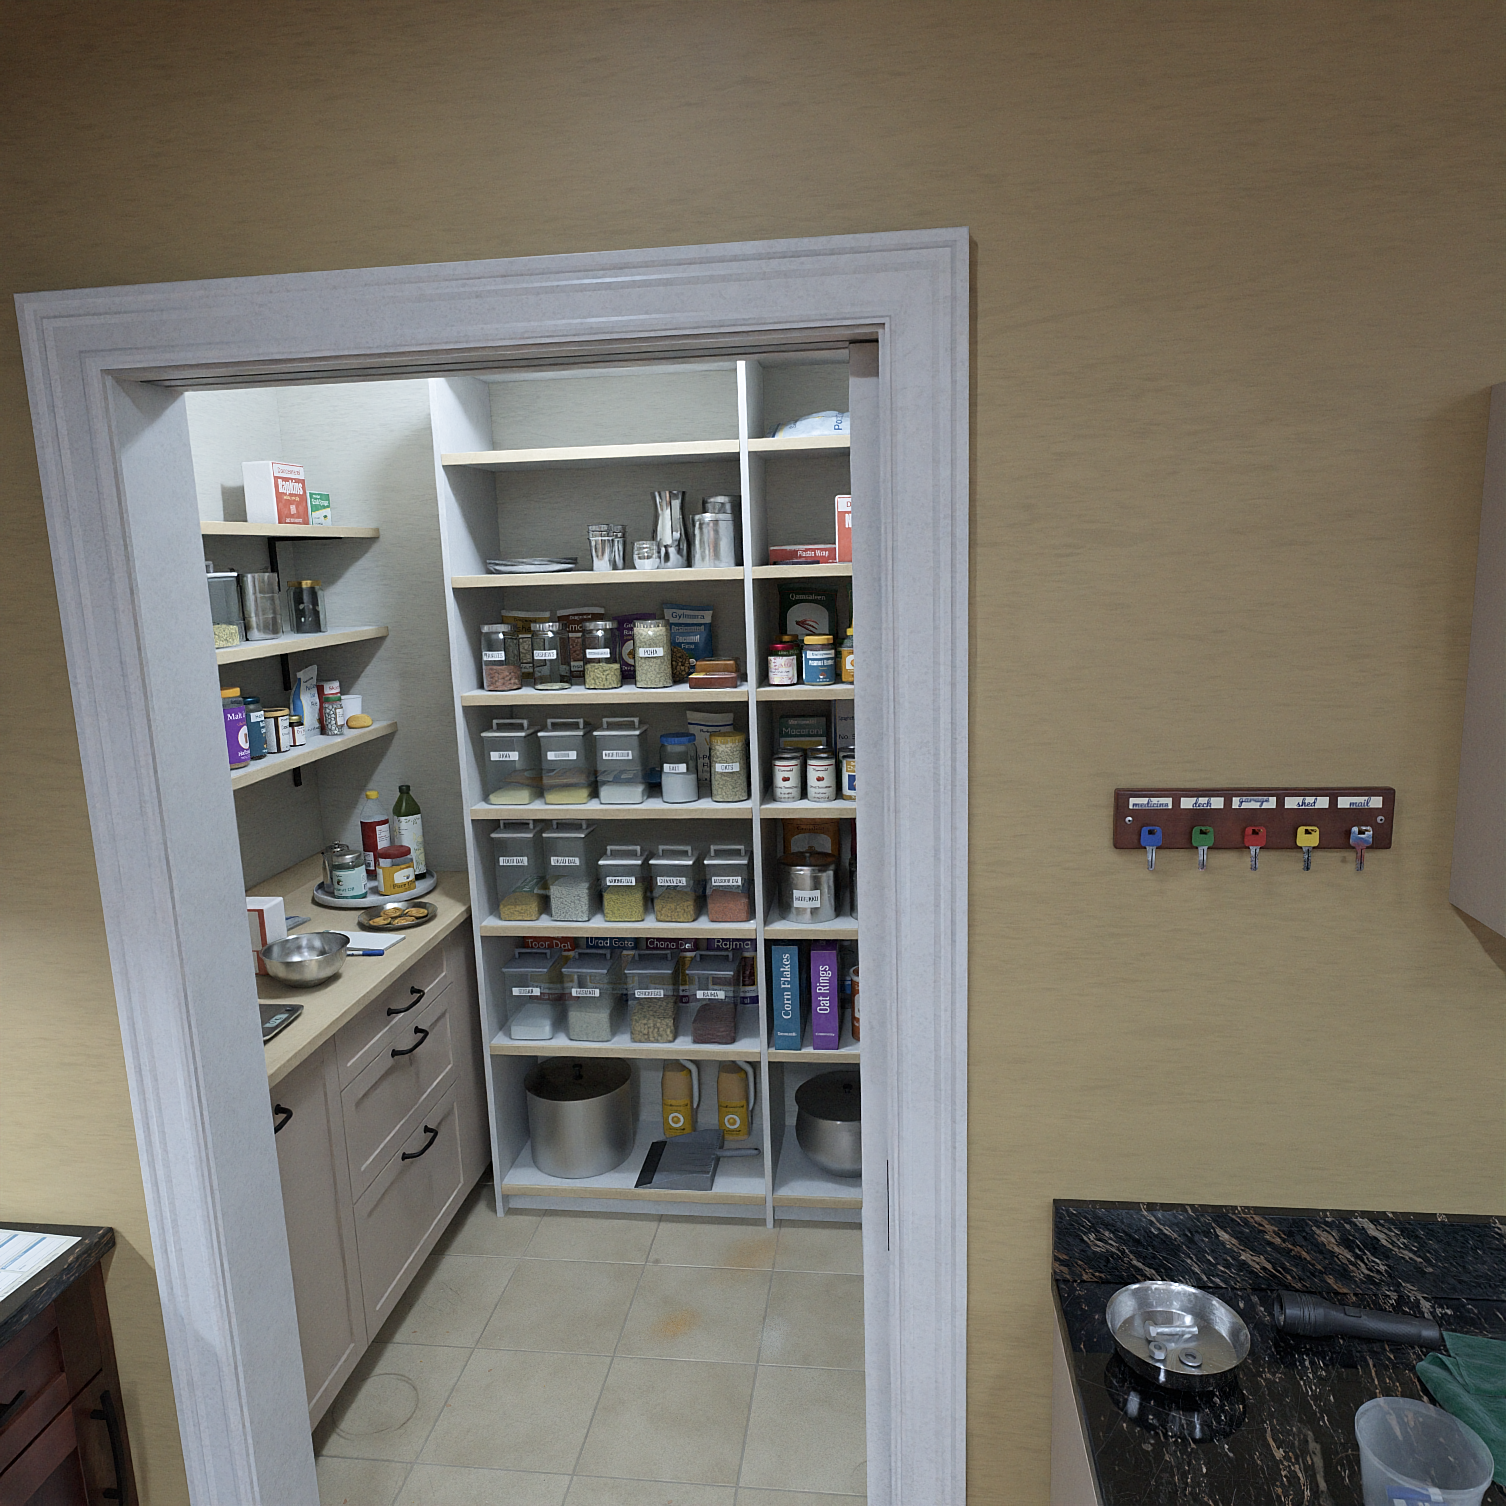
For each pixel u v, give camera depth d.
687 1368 2.502
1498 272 1.125
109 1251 1.559
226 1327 1.548
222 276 1.285
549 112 1.208
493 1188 3.247
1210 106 1.129
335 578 3.213
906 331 1.193
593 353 1.284
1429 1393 1.168
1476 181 1.113
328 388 3.113
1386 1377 1.192
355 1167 2.406
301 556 3.213
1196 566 1.213
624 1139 3.168
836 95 1.170
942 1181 1.366
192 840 1.469
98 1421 1.548
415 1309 2.730
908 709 1.268
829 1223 3.024
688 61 1.182
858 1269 2.826
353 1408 2.415
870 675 1.332
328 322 1.267
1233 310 1.162
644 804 2.869
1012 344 1.194
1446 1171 1.304
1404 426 1.162
